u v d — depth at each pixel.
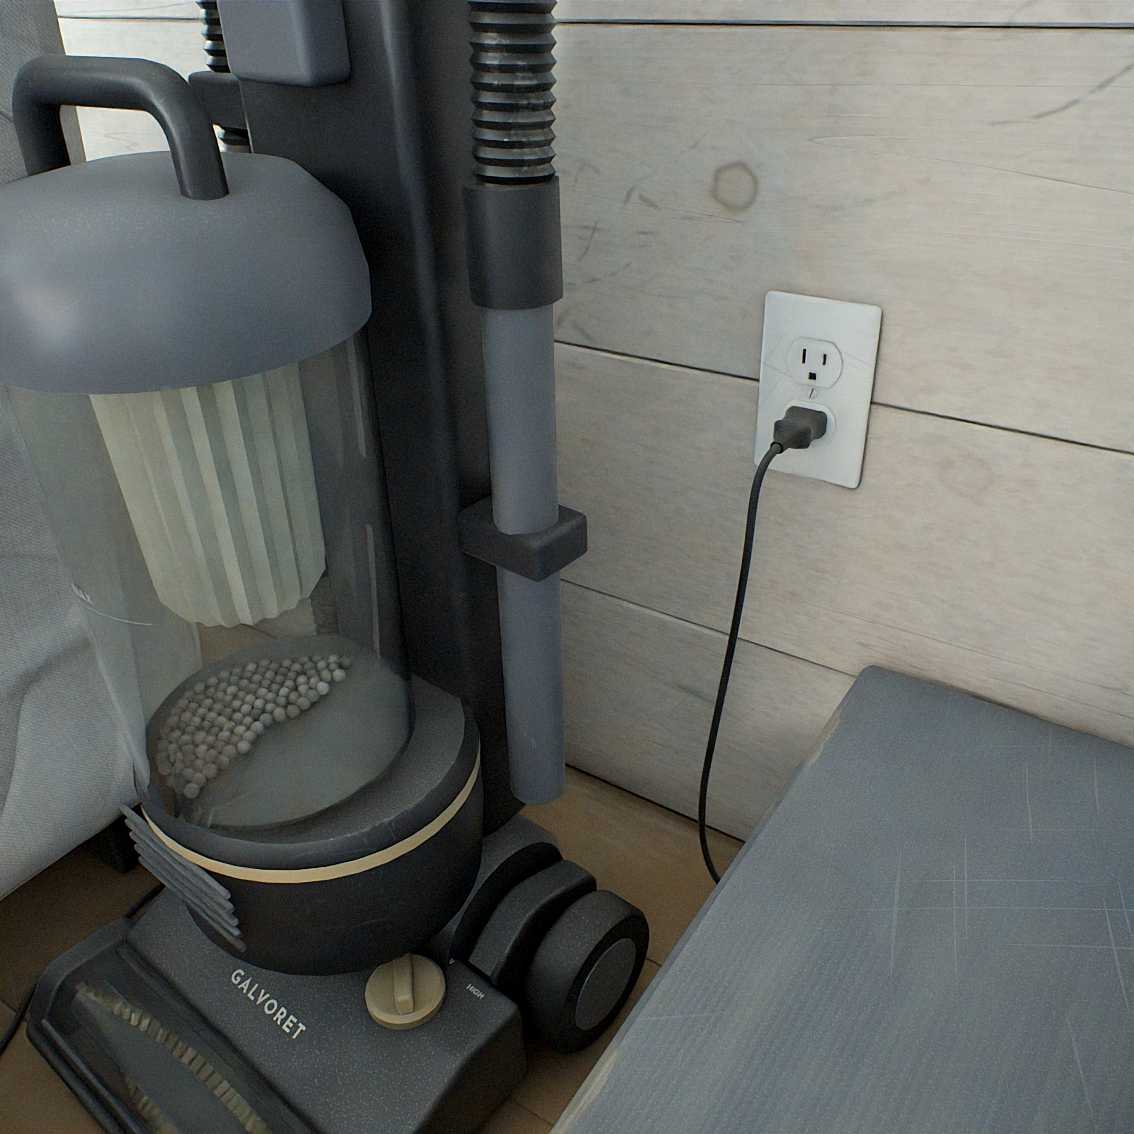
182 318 0.368
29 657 0.673
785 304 0.596
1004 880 0.522
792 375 0.613
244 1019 0.632
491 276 0.440
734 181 0.587
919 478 0.606
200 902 0.541
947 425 0.582
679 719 0.814
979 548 0.605
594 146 0.627
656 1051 0.448
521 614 0.536
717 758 0.811
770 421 0.638
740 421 0.657
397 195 0.450
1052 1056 0.440
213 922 0.542
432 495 0.529
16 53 0.546
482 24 0.396
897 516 0.626
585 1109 0.427
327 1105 0.584
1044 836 0.546
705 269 0.623
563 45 0.608
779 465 0.649
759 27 0.542
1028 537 0.586
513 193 0.420
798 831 0.555
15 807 0.668
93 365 0.369
